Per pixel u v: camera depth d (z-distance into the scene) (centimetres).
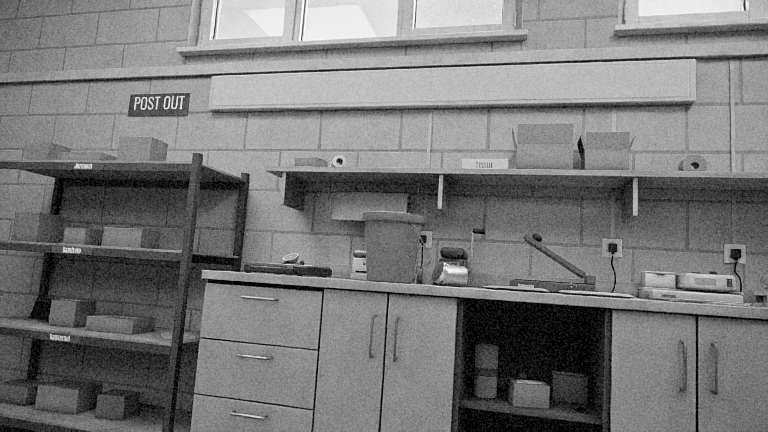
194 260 291.2
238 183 290.9
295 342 202.7
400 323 193.8
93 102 325.0
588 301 177.8
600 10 257.0
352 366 196.0
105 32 330.1
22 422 249.5
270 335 205.5
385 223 206.6
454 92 263.7
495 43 267.7
